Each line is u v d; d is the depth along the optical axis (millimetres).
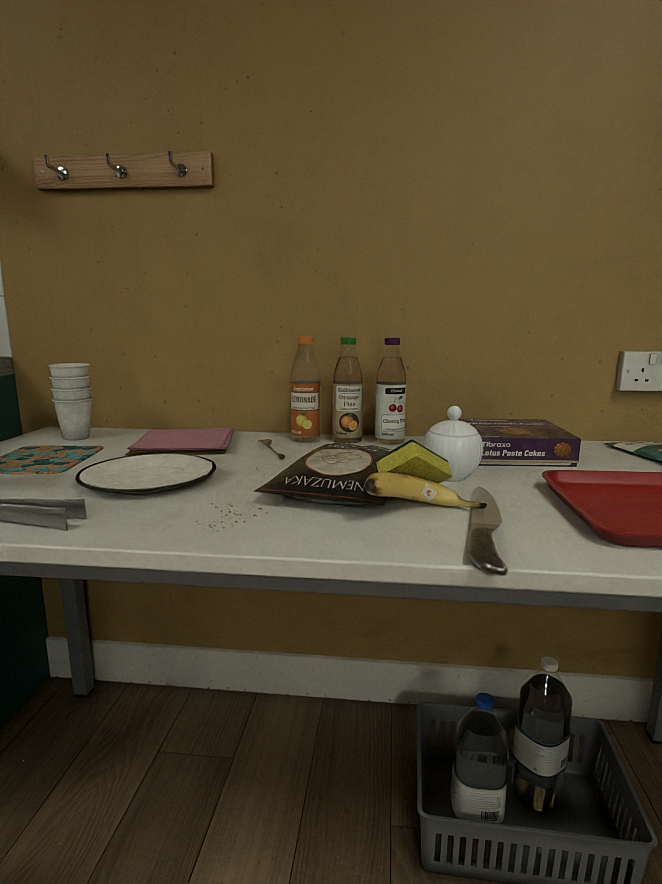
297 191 1227
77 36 1203
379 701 1486
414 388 1298
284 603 1465
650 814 1153
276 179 1226
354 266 1250
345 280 1259
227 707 1463
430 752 1296
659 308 1201
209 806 1168
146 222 1278
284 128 1200
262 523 753
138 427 1396
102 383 1380
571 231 1185
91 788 1211
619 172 1149
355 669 1471
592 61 1110
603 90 1119
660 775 1251
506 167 1170
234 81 1190
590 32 1099
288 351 1310
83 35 1201
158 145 1236
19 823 1127
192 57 1188
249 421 1361
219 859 1054
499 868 1035
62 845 1081
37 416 1419
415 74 1149
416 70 1147
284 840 1093
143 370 1360
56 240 1310
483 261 1218
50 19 1201
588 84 1120
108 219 1286
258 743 1340
